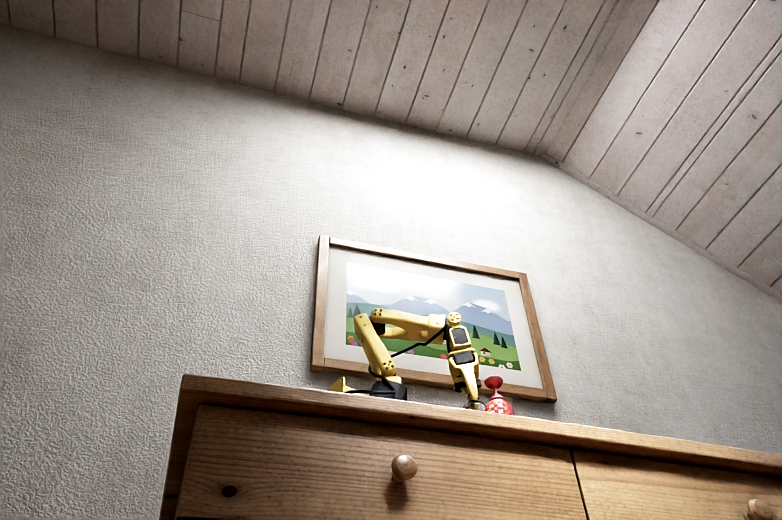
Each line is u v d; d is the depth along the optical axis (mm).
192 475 810
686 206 2351
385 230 1983
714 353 2044
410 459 875
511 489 928
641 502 980
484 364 1716
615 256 2240
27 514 1192
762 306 2287
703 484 1038
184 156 1941
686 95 2184
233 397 876
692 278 2282
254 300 1654
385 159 2231
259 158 2037
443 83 2308
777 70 2027
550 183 2434
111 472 1276
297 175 2036
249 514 798
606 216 2392
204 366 1486
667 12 2100
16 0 2058
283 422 893
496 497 912
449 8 2125
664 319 2086
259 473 836
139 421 1358
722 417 1866
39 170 1740
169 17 2106
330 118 2299
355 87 2301
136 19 2107
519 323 1860
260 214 1870
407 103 2355
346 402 913
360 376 1586
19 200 1655
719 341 2091
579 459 998
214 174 1927
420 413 937
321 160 2123
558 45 2234
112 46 2165
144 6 2080
